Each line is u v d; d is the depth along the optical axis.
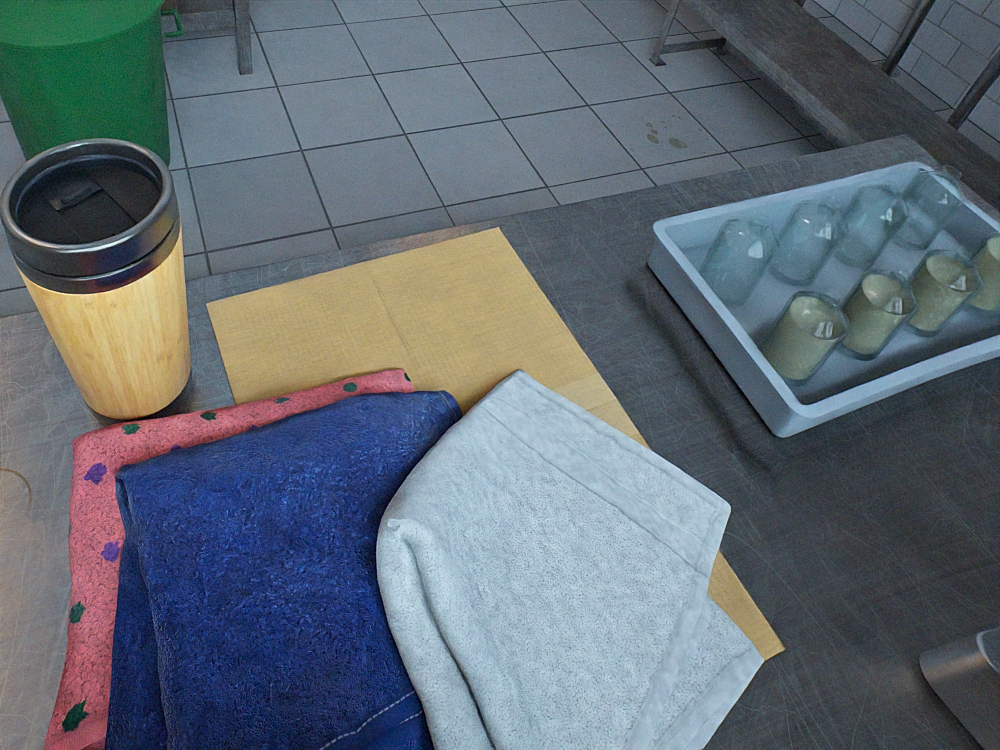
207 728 0.302
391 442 0.410
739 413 0.514
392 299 0.553
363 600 0.345
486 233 0.612
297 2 2.606
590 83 2.409
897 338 0.570
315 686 0.320
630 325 0.562
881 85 2.003
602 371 0.529
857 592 0.429
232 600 0.336
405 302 0.552
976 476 0.493
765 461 0.488
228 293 0.548
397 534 0.338
